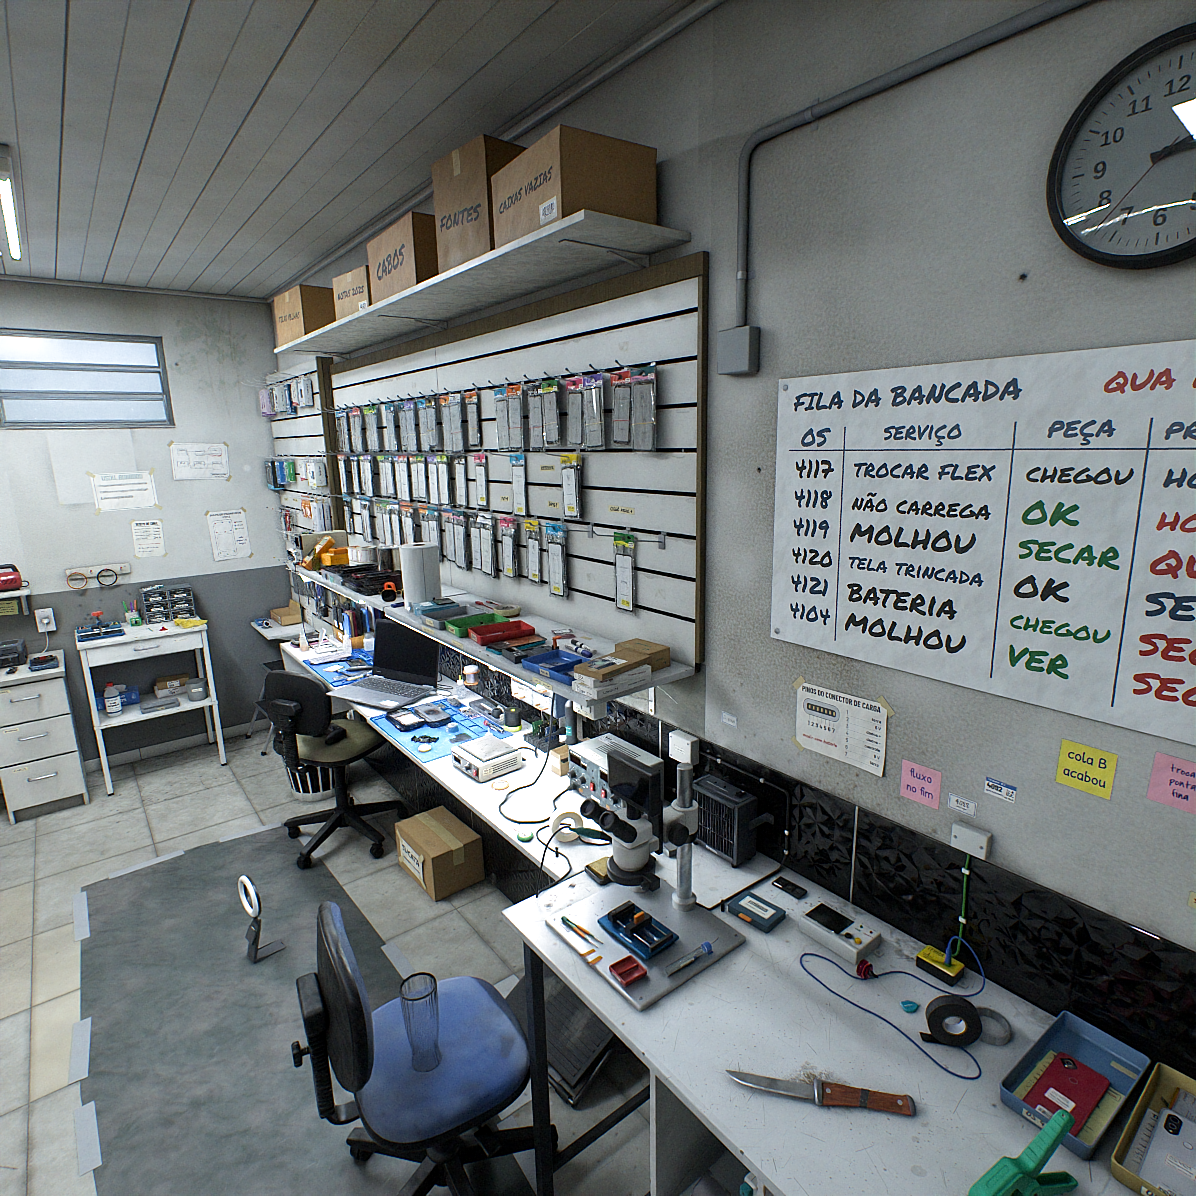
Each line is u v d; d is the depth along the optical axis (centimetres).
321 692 290.6
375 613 349.2
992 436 112.3
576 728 200.8
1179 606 96.5
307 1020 139.4
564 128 141.5
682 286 158.0
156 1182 176.2
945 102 110.6
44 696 346.8
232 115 187.2
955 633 122.0
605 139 146.7
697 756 178.6
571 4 142.9
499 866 285.9
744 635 161.8
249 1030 222.3
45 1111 195.9
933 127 112.6
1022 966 121.5
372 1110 147.2
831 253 130.1
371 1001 233.1
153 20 144.5
